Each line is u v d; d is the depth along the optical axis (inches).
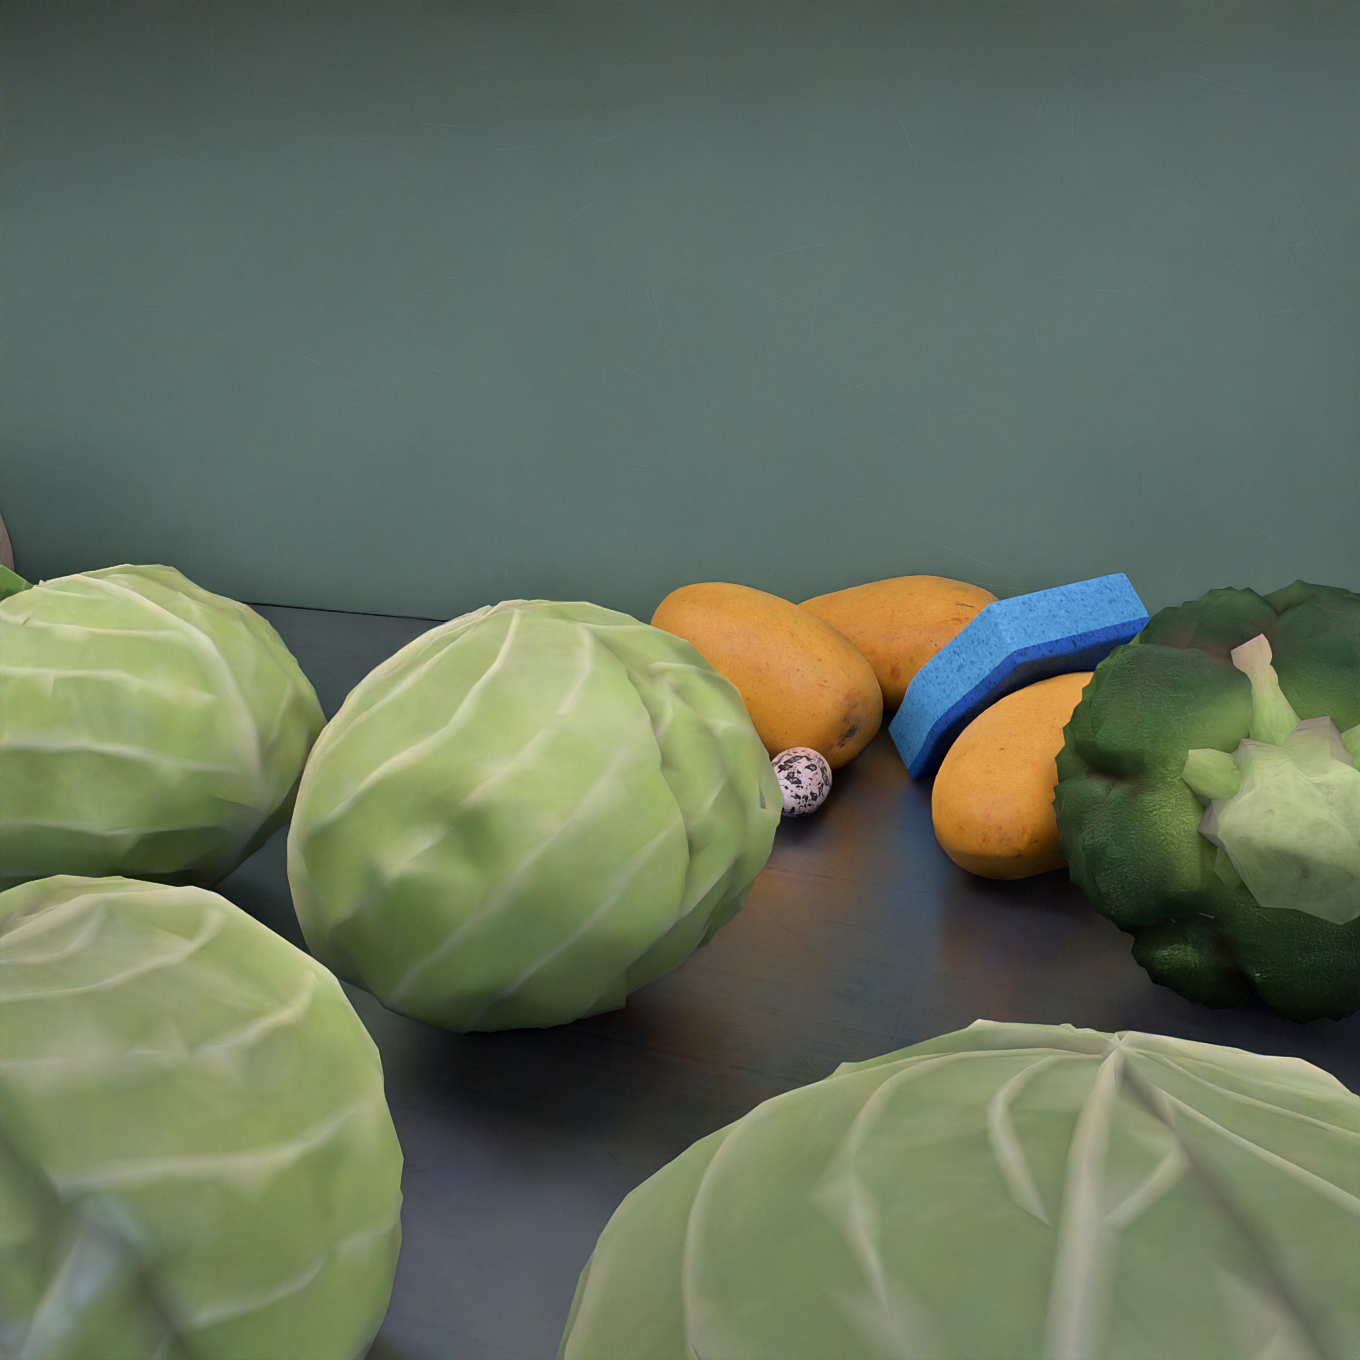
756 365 29.54
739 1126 8.65
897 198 27.29
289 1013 11.63
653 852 16.12
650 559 32.04
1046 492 27.85
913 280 27.64
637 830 15.99
